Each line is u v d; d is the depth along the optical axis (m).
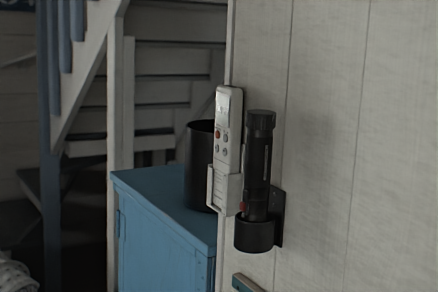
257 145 0.735
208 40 3.036
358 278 0.670
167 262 1.114
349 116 0.662
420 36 0.570
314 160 0.720
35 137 4.061
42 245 3.478
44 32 3.195
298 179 0.749
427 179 0.576
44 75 3.244
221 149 0.853
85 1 4.068
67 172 3.465
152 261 1.174
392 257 0.623
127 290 1.303
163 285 1.138
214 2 2.757
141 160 4.383
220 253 0.927
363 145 0.646
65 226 4.330
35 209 3.915
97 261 4.200
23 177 3.882
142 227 1.203
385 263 0.633
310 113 0.719
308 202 0.736
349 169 0.669
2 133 3.925
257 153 0.737
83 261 4.183
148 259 1.190
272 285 0.817
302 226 0.750
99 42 2.548
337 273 0.700
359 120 0.651
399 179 0.607
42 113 3.284
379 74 0.618
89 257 4.252
